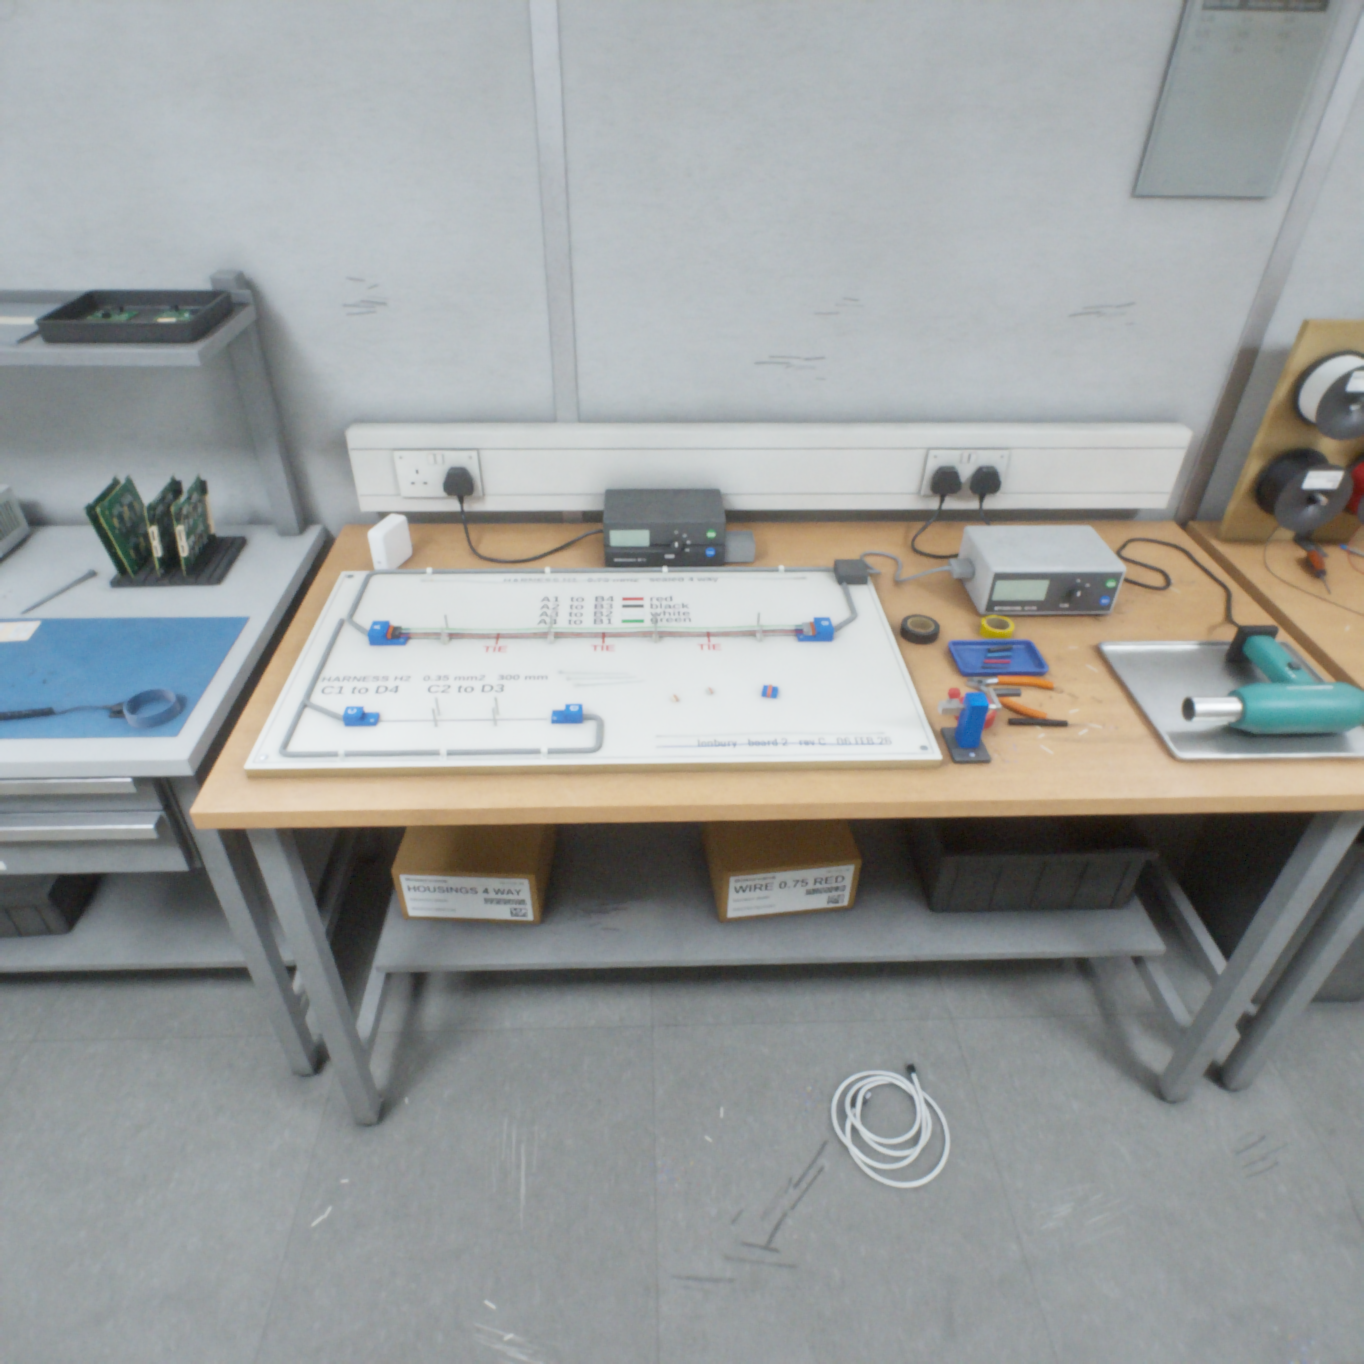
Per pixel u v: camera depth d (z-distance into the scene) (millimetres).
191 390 1612
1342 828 1310
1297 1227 1578
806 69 1365
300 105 1369
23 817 1308
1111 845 1851
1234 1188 1629
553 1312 1462
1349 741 1278
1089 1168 1653
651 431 1638
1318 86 1402
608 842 1928
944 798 1181
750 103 1388
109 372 1589
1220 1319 1467
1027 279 1553
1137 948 1732
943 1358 1420
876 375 1640
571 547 1697
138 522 1602
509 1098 1742
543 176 1432
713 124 1403
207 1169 1631
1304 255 1546
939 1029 1871
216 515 1754
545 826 1781
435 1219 1570
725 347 1602
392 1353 1415
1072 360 1637
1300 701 1244
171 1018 1867
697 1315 1461
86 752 1229
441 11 1309
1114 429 1673
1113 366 1646
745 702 1305
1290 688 1255
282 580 1589
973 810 1191
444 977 1953
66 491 1714
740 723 1268
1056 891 1764
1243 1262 1533
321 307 1539
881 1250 1540
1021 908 1790
